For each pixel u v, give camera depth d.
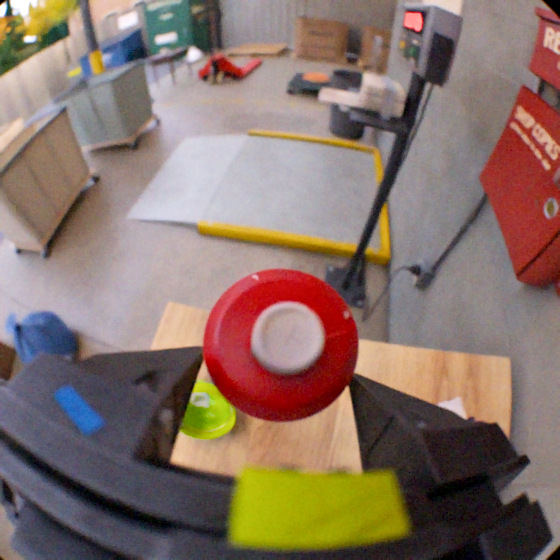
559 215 0.212
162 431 0.064
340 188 1.739
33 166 1.163
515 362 0.371
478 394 0.342
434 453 0.054
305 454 0.318
